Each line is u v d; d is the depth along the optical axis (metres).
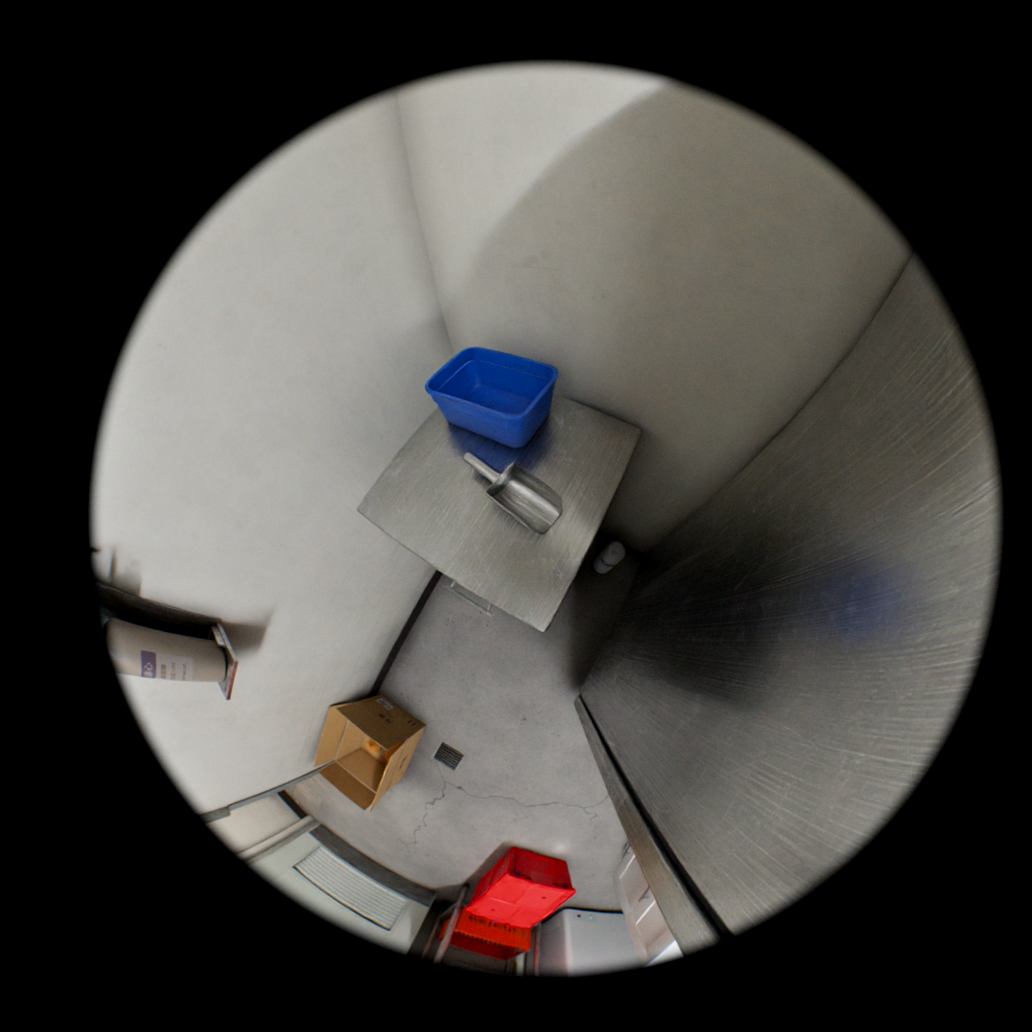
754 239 0.154
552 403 0.628
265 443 0.304
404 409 0.631
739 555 0.405
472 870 0.588
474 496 0.531
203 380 0.134
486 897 0.369
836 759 0.062
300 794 0.629
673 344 0.394
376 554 0.775
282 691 0.449
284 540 0.418
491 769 0.929
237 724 0.251
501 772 0.924
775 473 0.368
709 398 0.448
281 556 0.419
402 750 0.776
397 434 0.653
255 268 0.110
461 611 1.244
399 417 0.629
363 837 0.589
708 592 0.461
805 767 0.084
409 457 0.570
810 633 0.174
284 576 0.438
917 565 0.066
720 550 0.490
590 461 0.563
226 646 0.231
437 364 0.651
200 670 0.146
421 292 0.450
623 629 0.915
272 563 0.396
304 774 0.508
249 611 0.340
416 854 0.602
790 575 0.248
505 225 0.292
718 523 0.554
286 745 0.436
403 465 0.562
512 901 0.362
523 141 0.123
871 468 0.143
